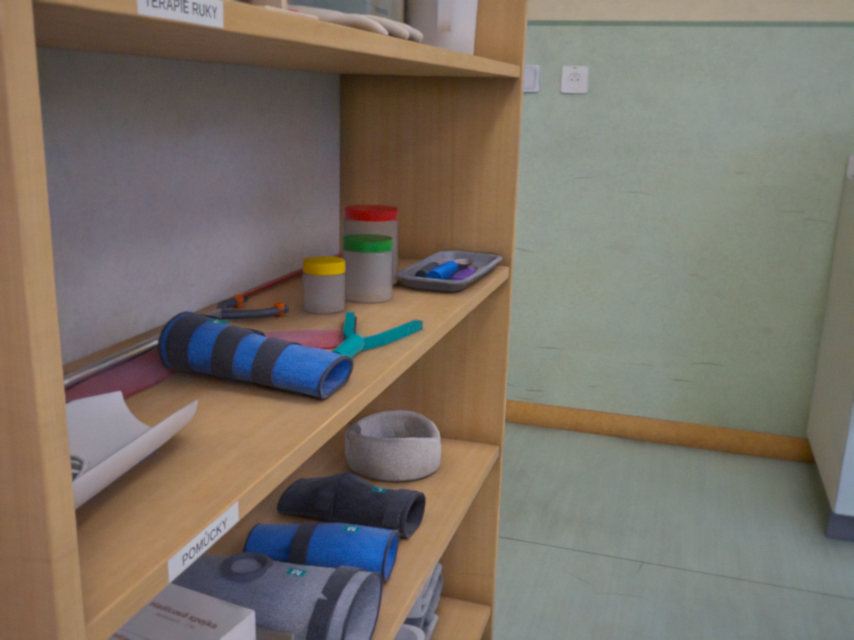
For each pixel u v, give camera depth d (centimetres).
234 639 85.7
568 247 274.7
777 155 250.0
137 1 46.1
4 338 41.1
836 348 231.8
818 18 238.5
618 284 272.8
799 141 247.3
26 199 39.3
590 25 256.8
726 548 214.7
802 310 258.1
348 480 131.1
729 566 206.3
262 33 59.5
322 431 77.4
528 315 284.1
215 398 83.4
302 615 95.8
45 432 42.1
